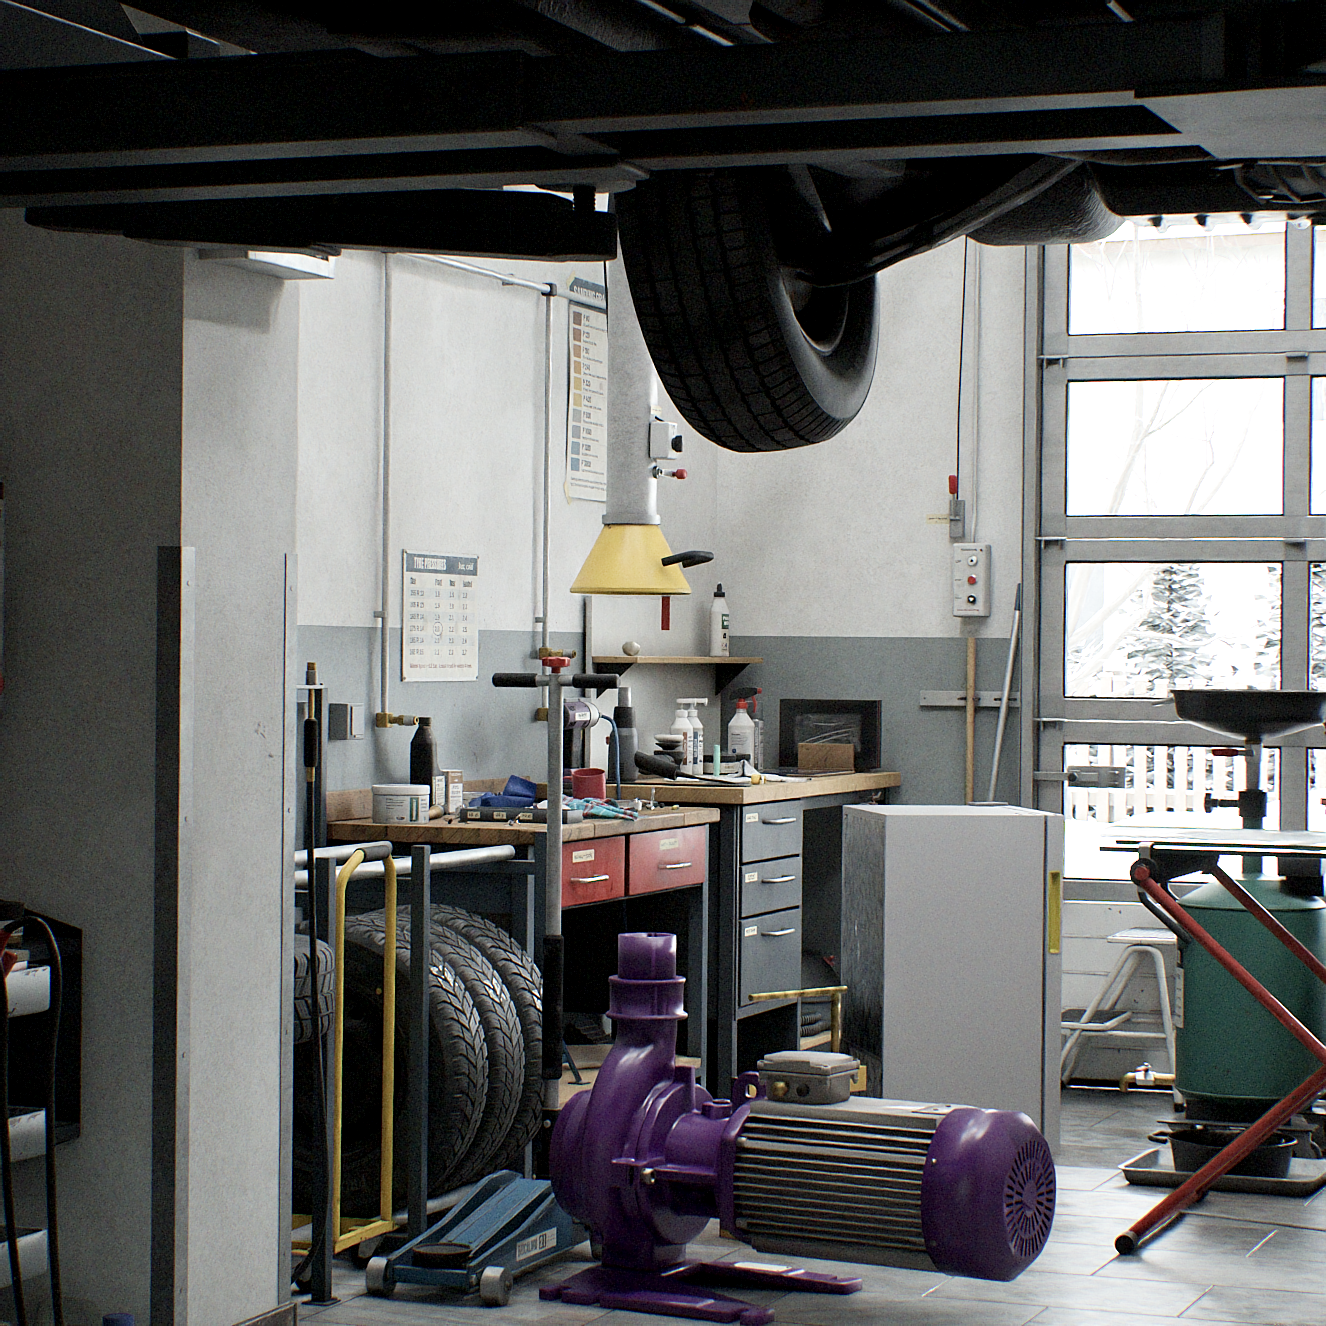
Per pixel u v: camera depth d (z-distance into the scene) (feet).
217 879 16.851
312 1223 20.613
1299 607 30.594
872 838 26.981
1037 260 31.317
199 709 16.656
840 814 32.373
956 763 31.953
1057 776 31.320
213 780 16.800
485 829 24.192
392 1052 21.714
